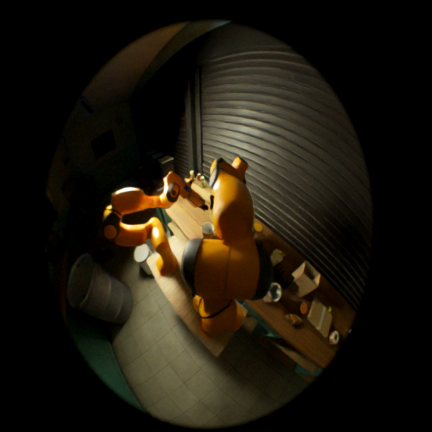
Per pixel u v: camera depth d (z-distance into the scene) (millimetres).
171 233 1741
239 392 632
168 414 386
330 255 604
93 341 533
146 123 2320
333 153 362
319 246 690
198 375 810
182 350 1005
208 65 638
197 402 563
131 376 630
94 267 748
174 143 1782
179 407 489
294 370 585
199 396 622
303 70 223
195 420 372
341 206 429
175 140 1714
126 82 1152
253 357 912
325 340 313
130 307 1224
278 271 667
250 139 841
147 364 811
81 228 1801
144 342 994
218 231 229
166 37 420
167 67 808
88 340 468
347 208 386
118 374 516
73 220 1477
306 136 477
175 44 520
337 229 499
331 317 379
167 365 856
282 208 902
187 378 775
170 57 679
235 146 980
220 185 307
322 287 573
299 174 649
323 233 627
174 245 1060
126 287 1349
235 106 760
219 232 228
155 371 774
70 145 1362
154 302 1365
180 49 554
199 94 890
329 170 436
